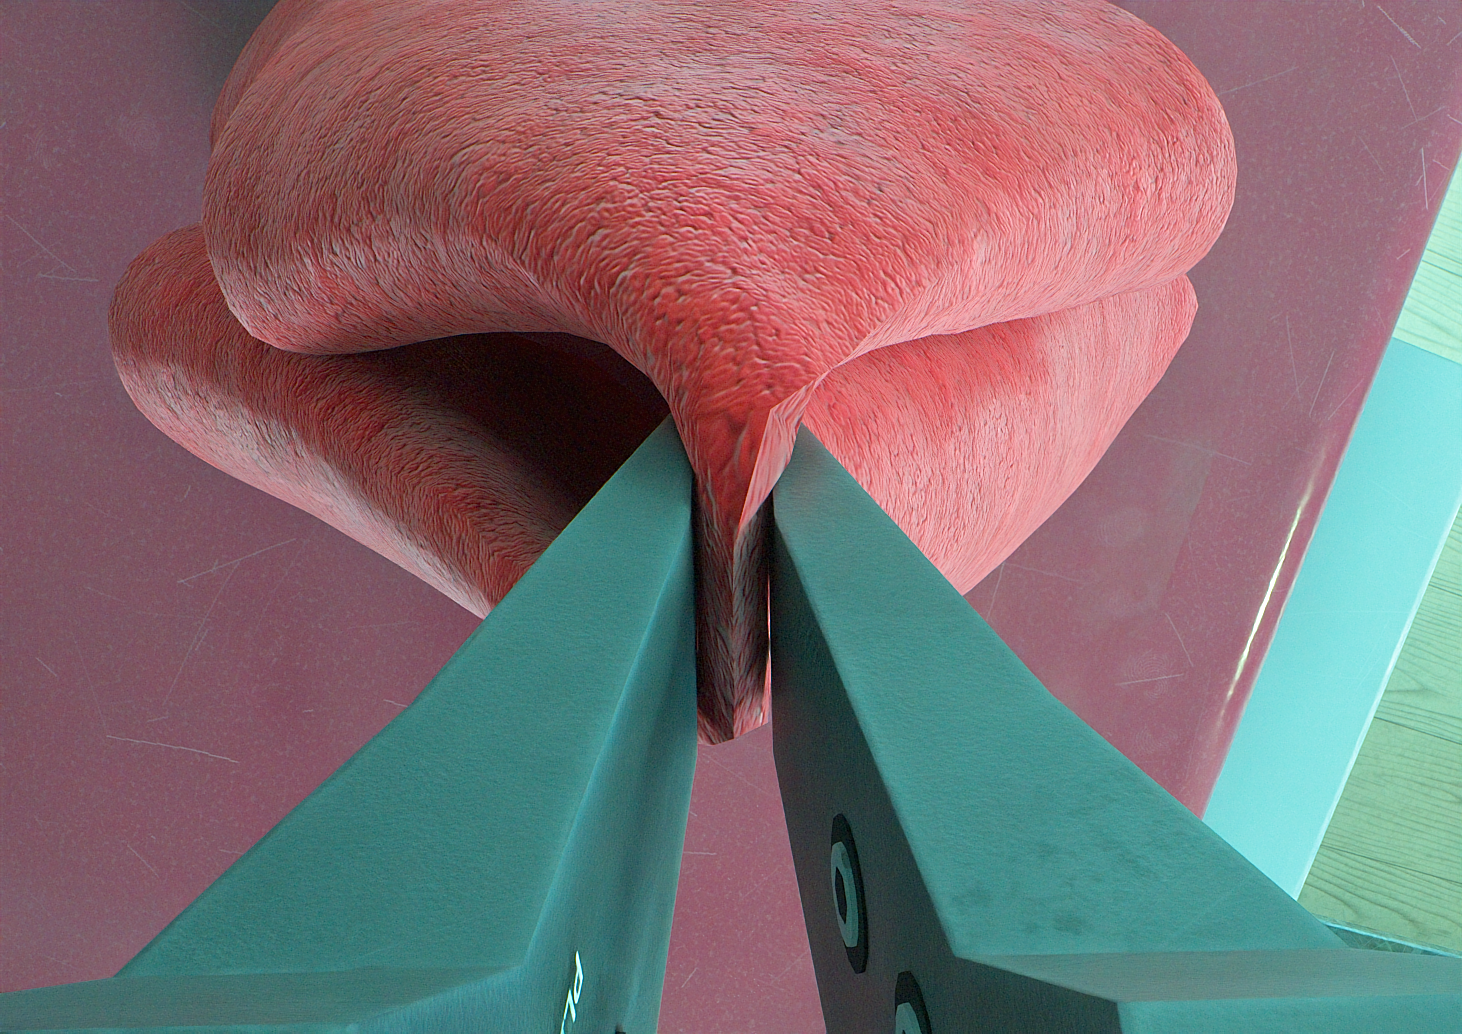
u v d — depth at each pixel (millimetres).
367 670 325
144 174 276
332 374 180
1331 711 396
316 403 179
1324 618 386
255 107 173
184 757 323
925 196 135
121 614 309
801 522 105
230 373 201
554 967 80
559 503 172
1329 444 348
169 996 61
